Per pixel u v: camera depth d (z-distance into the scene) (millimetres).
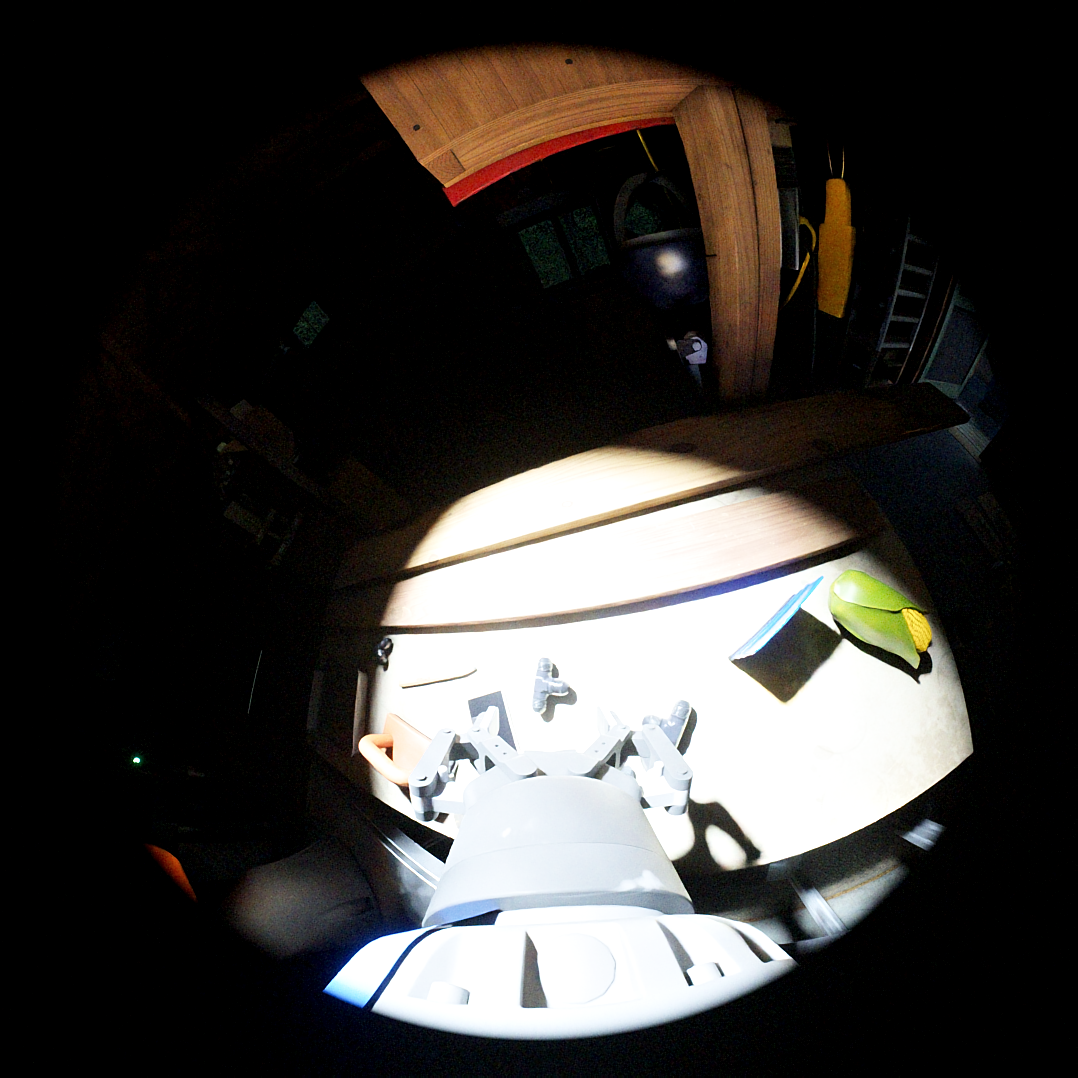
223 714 1151
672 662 215
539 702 231
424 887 133
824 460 218
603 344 1837
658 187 883
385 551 517
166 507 1057
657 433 356
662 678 211
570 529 355
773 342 242
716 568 224
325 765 321
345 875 126
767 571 210
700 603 231
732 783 126
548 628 292
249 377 2103
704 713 175
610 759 105
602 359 1969
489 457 2241
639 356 1876
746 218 102
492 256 1802
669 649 223
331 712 359
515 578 328
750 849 78
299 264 1225
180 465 1370
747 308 211
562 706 236
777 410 275
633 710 206
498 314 2443
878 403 173
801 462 229
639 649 236
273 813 573
